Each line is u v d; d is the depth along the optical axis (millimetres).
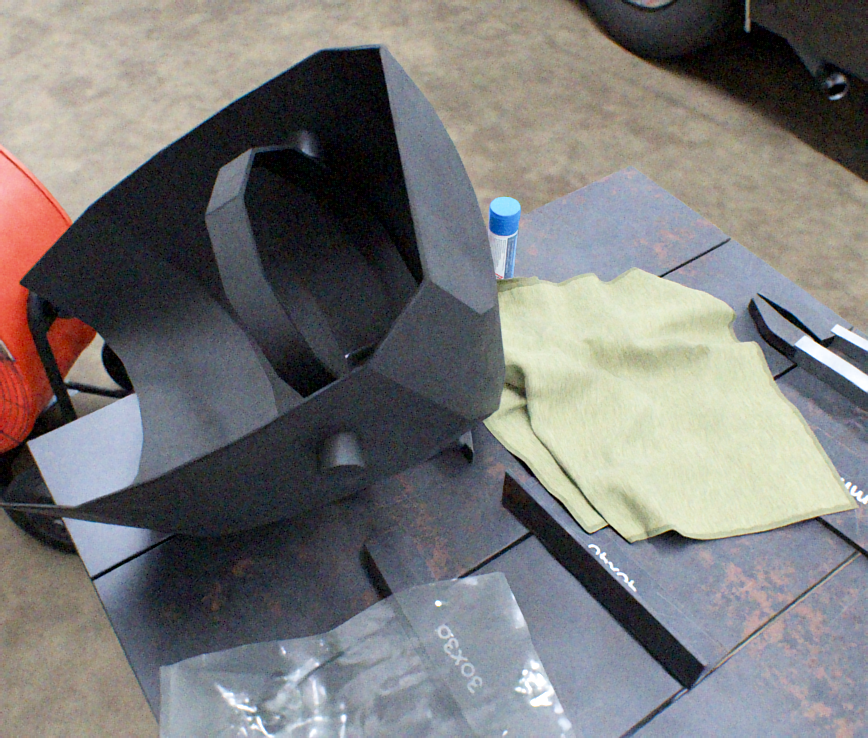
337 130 558
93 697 1381
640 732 531
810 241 2104
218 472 452
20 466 1670
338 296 662
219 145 562
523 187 2239
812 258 2064
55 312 1294
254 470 459
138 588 592
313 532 621
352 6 2867
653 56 2616
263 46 2698
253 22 2796
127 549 612
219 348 679
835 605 586
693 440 671
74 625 1460
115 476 652
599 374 688
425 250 405
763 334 743
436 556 609
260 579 597
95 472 654
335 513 631
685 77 2587
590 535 616
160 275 641
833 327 736
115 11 2841
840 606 585
